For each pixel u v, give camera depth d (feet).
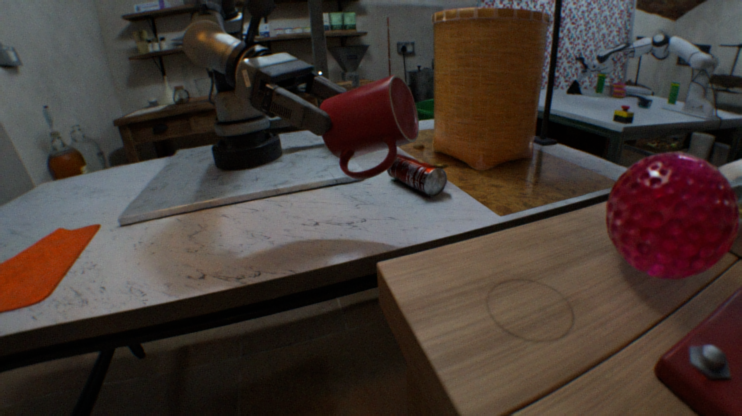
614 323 0.511
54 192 2.228
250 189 1.892
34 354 0.975
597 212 0.889
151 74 6.523
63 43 4.392
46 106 3.576
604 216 0.865
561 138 9.913
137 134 5.504
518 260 0.701
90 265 1.266
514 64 1.847
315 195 1.901
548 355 0.469
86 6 5.091
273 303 1.317
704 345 0.389
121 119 5.170
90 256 1.335
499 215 1.591
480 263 0.699
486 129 2.053
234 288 1.154
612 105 5.897
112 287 1.130
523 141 2.143
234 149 2.219
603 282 0.613
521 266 0.681
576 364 0.447
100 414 2.819
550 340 0.495
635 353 0.448
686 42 5.272
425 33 8.474
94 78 5.402
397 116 1.090
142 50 5.757
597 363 0.448
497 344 0.498
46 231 1.581
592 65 6.796
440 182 1.825
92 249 1.394
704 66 4.932
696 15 10.826
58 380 3.131
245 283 1.173
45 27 3.976
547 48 7.677
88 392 2.401
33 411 2.765
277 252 1.361
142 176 2.424
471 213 1.627
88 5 5.160
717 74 9.815
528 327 0.525
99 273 1.213
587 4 7.522
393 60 8.516
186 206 1.731
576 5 7.369
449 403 0.425
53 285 1.110
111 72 6.128
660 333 0.475
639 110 5.485
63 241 1.417
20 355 0.961
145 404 3.018
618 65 8.829
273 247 1.398
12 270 1.150
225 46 1.183
